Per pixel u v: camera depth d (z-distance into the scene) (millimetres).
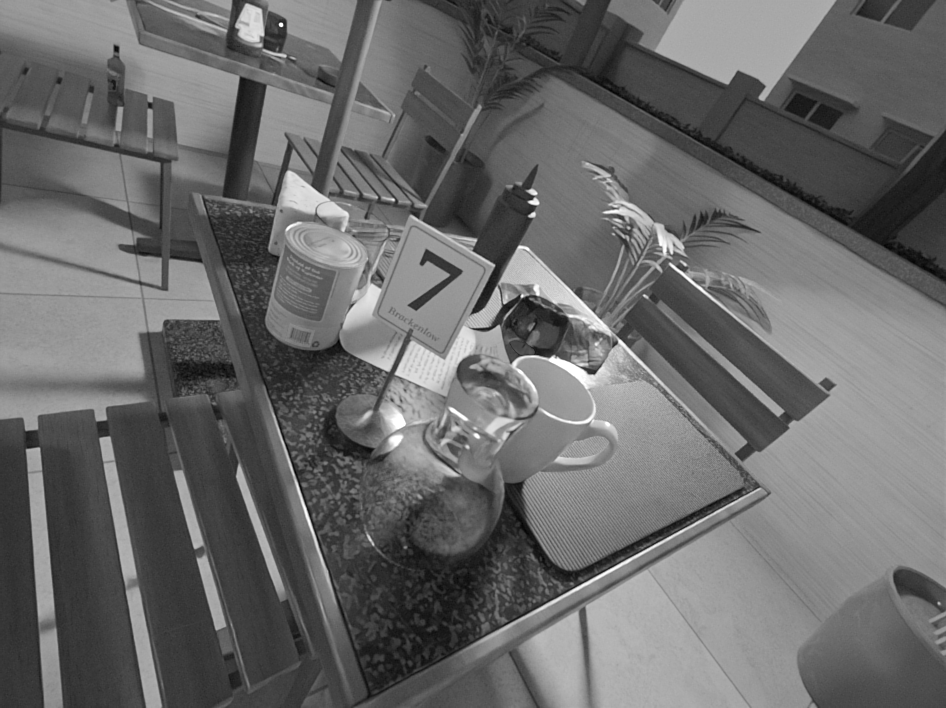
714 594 1530
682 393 2058
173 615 512
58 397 1114
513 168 2814
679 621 1387
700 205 1978
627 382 721
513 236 616
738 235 1868
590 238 2406
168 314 1453
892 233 3974
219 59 1103
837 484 1643
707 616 1447
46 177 1701
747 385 1857
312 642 548
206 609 529
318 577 316
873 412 1563
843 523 1633
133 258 1574
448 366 557
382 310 376
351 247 464
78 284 1394
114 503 993
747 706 1267
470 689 1011
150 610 507
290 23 2208
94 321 1319
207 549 577
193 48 1068
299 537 332
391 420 437
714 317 1017
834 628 1358
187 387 1206
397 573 341
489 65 2821
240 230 590
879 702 1222
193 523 1029
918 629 1160
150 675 815
